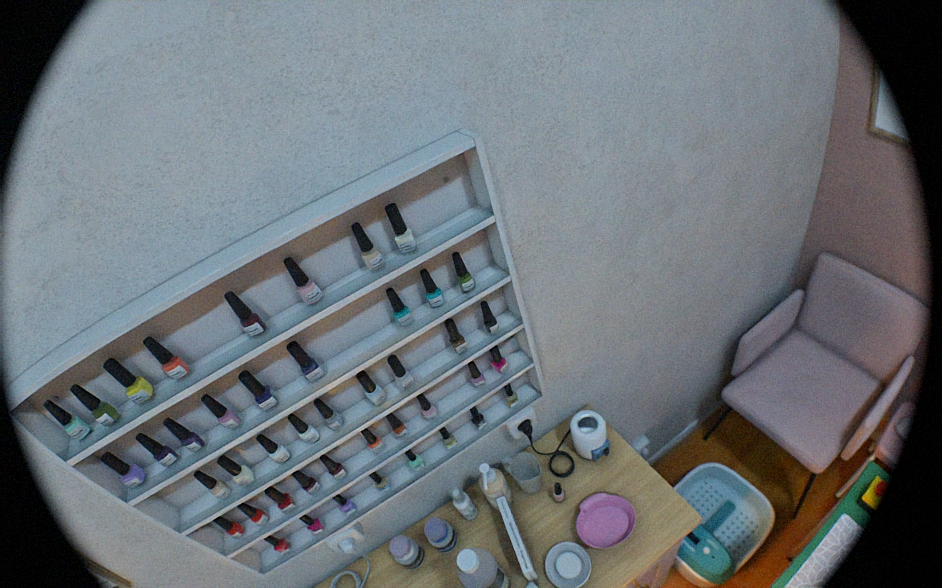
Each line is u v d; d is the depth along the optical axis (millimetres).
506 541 934
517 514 975
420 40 506
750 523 1426
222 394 604
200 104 427
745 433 1719
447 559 937
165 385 535
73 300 448
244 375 576
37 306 426
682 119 803
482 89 578
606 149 744
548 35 583
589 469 1007
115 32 352
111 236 441
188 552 731
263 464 695
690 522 846
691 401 1619
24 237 388
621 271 946
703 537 1322
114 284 466
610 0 600
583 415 1004
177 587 763
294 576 929
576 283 888
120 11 345
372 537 995
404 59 509
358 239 561
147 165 428
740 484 1474
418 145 573
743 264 1257
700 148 875
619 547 855
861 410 1216
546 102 637
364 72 494
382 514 965
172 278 491
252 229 521
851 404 1242
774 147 1030
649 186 851
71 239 419
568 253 829
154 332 512
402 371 709
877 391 1236
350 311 644
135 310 457
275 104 465
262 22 417
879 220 1139
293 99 472
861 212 1188
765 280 1417
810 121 1071
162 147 428
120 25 351
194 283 462
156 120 412
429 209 623
